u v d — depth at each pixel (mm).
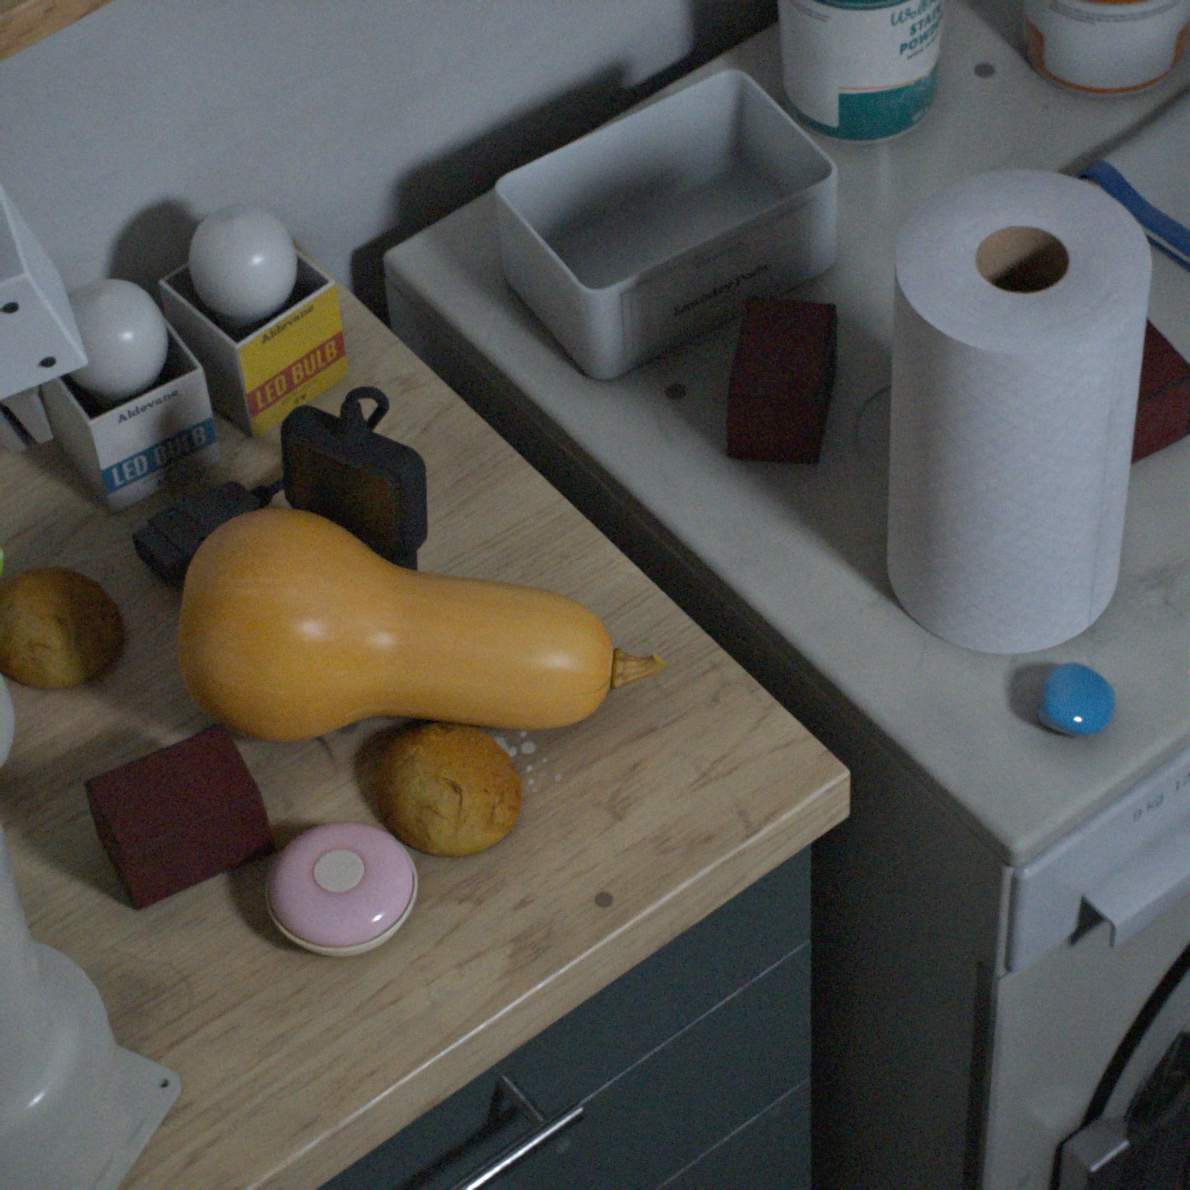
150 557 1835
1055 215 1687
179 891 1716
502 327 1976
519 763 1758
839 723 1828
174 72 1866
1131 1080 1999
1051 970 1860
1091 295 1652
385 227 2060
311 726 1721
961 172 2035
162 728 1784
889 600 1836
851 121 2037
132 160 1887
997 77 2084
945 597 1789
